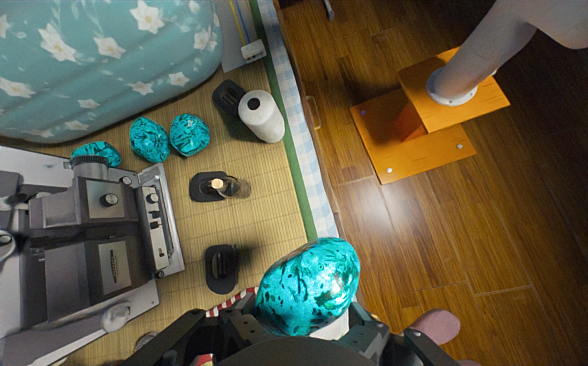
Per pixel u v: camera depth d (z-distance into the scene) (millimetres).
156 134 411
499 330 680
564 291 666
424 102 558
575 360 632
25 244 228
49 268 234
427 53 894
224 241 389
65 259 248
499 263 712
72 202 272
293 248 362
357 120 888
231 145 423
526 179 741
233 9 431
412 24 931
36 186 273
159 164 434
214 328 112
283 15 1078
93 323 269
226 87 420
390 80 904
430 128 543
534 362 649
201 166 428
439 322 677
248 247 378
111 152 429
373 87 913
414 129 707
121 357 387
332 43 992
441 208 777
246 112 306
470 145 785
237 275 369
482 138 793
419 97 563
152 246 354
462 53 433
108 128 497
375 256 790
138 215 369
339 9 1019
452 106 542
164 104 477
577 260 674
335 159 888
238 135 424
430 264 751
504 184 751
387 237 794
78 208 273
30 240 227
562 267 678
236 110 406
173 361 78
